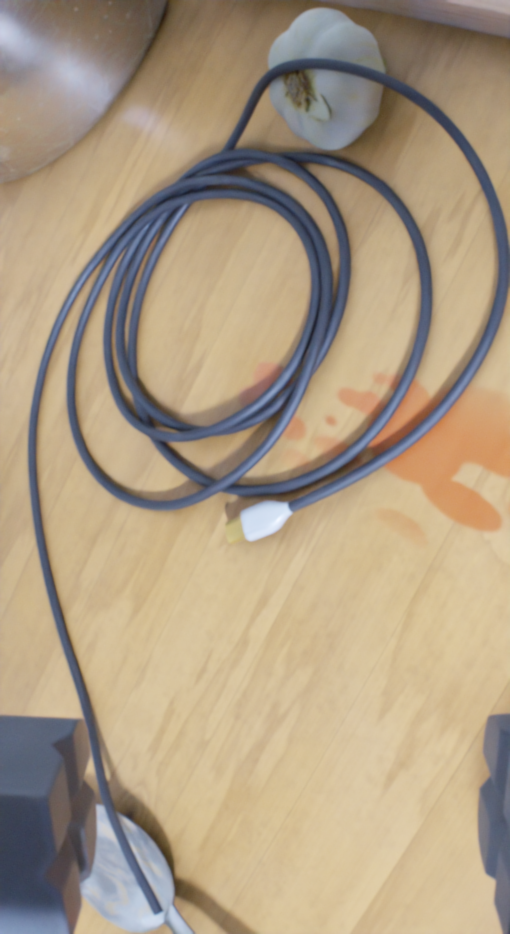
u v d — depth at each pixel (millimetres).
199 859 319
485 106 307
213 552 341
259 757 313
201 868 318
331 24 305
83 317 401
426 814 274
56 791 82
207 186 377
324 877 290
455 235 306
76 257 418
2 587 406
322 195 336
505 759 88
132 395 370
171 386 368
